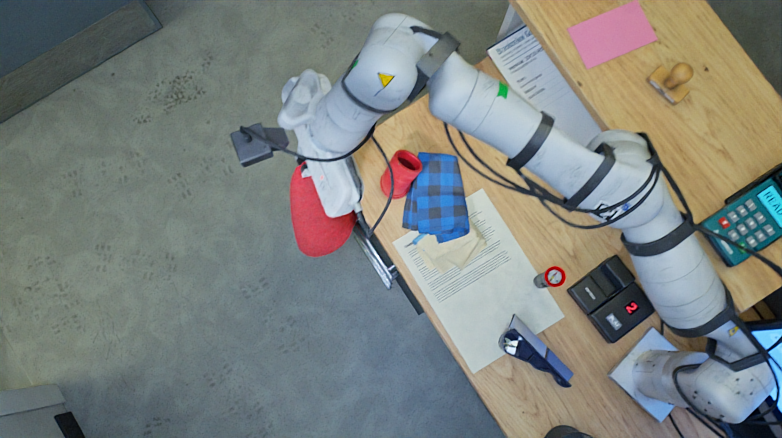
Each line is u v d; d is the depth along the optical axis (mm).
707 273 914
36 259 2174
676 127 1135
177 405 2100
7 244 2182
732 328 962
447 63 795
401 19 785
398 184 1344
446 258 1378
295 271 2159
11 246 2181
